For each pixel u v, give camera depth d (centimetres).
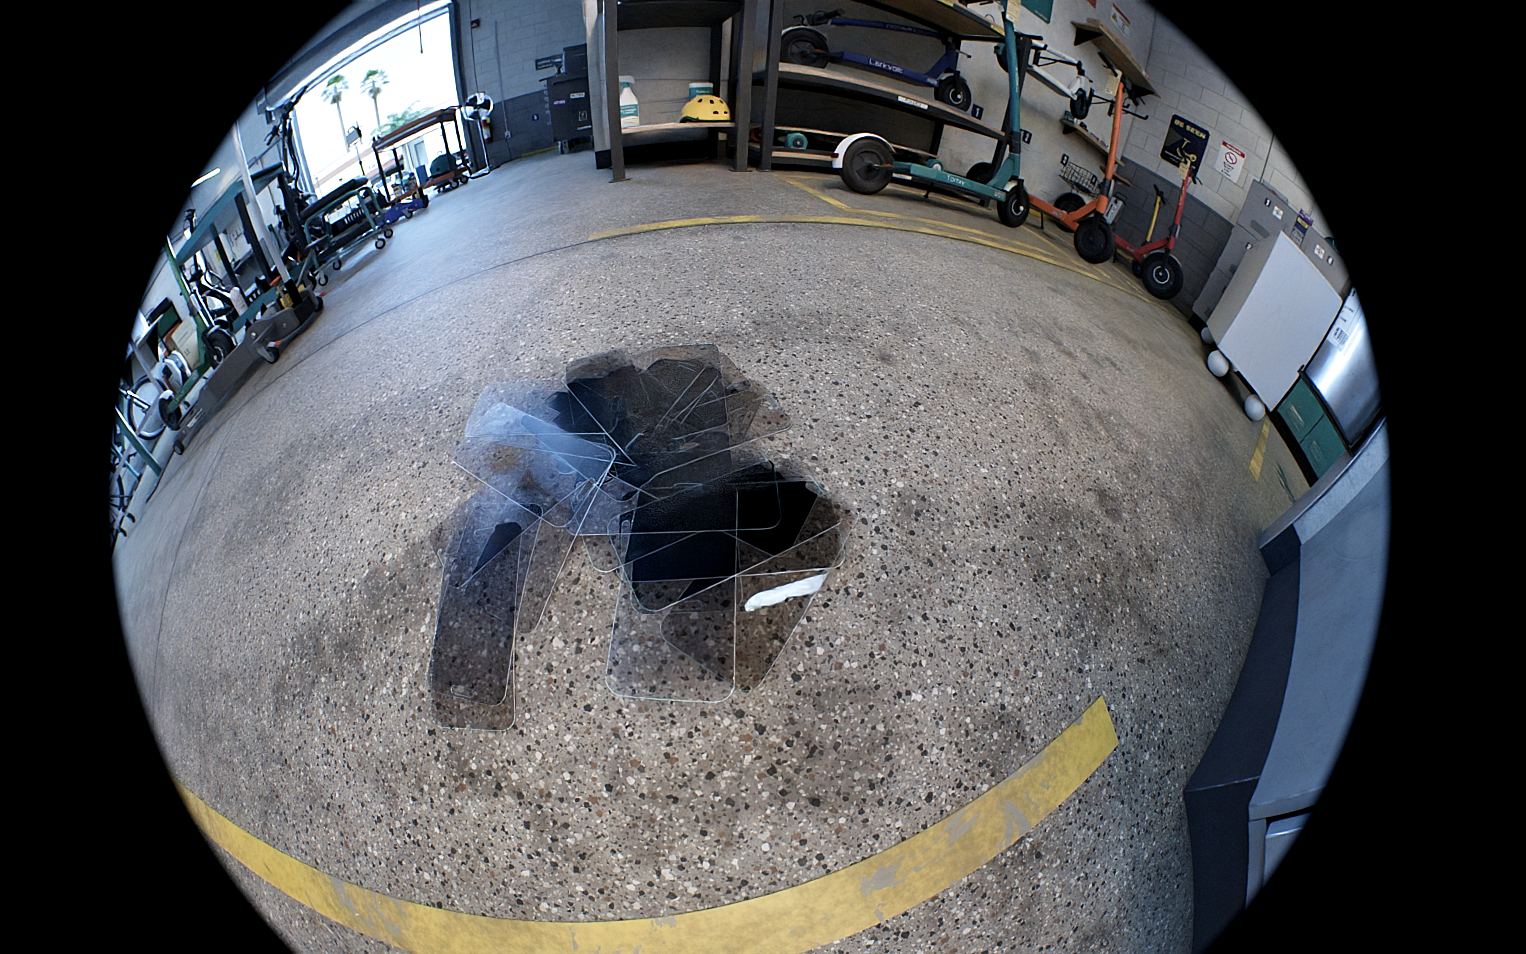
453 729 17.5
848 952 11.4
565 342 39.9
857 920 12.8
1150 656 21.2
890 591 25.1
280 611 18.2
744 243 59.5
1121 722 18.3
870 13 77.2
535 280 51.1
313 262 79.1
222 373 34.2
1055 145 141.8
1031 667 21.8
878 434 33.4
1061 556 27.1
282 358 48.4
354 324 50.5
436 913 9.1
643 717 19.9
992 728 19.6
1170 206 118.7
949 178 93.6
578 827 15.6
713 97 95.4
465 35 135.1
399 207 138.1
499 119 281.7
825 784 18.1
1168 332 88.8
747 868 15.1
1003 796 16.7
